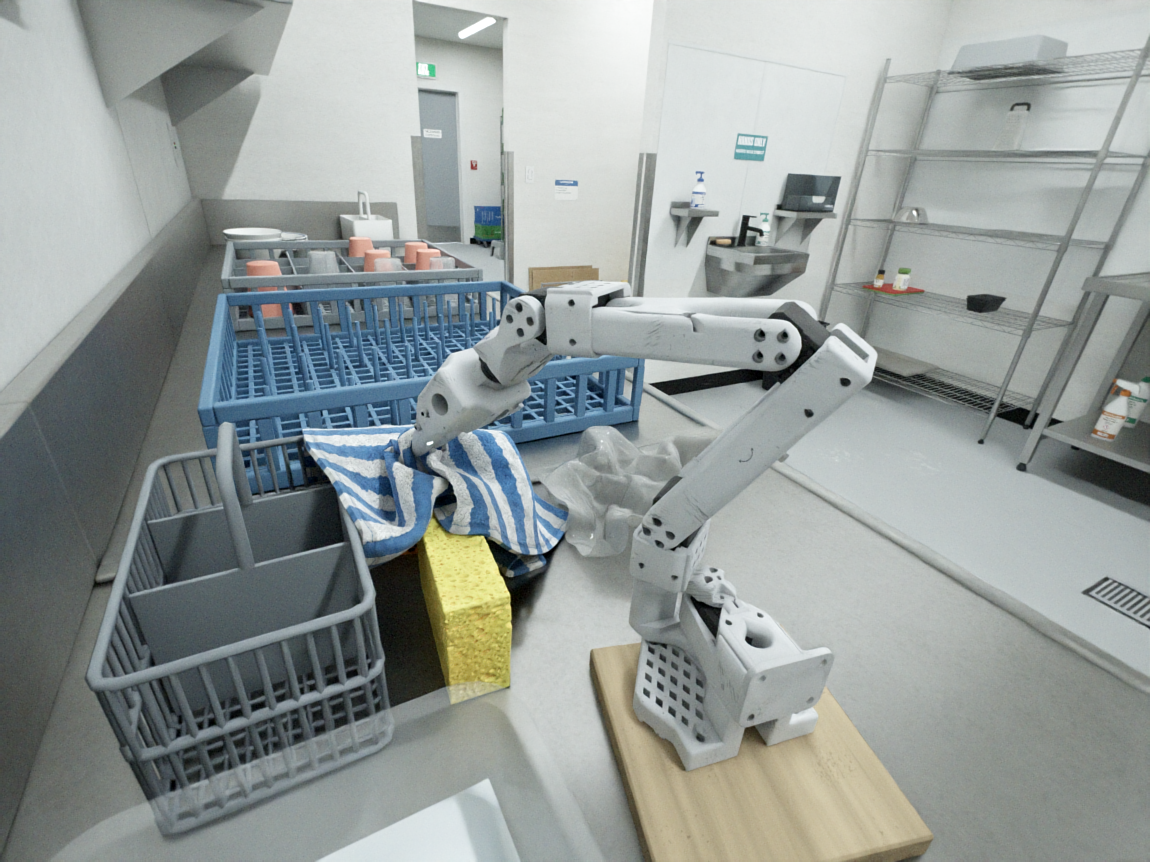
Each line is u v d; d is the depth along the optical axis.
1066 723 0.360
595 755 0.324
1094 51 2.644
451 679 0.339
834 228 3.411
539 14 3.745
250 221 1.944
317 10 1.823
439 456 0.414
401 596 0.433
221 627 0.317
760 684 0.268
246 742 0.316
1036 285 2.998
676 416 0.780
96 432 0.492
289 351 0.907
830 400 0.238
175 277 1.064
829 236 3.419
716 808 0.285
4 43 0.522
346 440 0.423
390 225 1.928
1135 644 1.662
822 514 0.571
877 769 0.308
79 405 0.465
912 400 3.450
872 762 0.311
